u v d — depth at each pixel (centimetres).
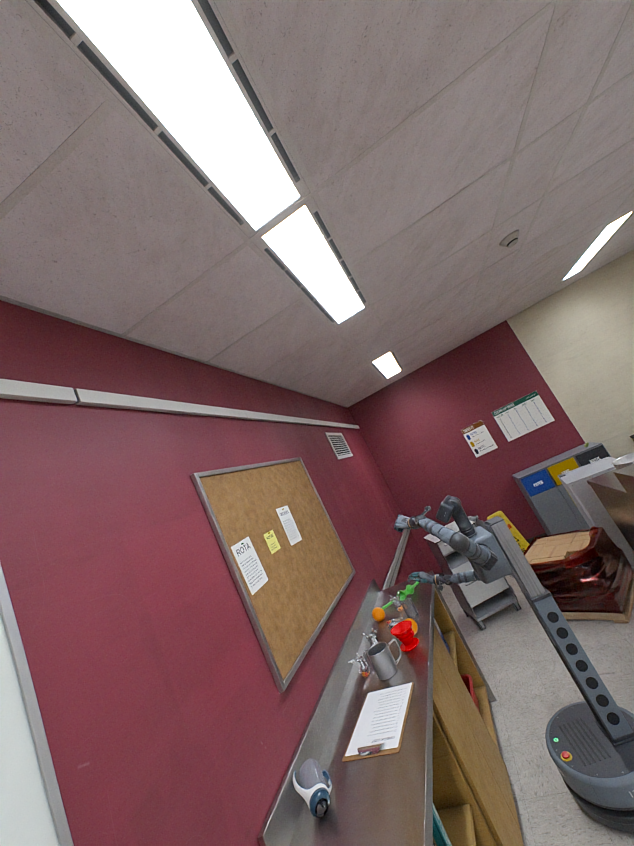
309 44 87.1
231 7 75.4
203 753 98.2
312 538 214.8
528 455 456.0
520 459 458.5
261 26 80.2
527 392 459.1
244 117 95.3
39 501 92.3
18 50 68.2
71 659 82.4
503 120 138.9
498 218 207.2
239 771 104.9
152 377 157.8
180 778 90.7
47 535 90.1
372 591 254.9
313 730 135.4
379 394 517.2
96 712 81.9
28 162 83.6
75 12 67.5
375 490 427.9
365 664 168.3
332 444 360.2
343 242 161.8
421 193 155.2
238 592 139.0
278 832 104.5
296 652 149.7
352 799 109.3
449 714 152.0
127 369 146.0
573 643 169.1
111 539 104.0
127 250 115.0
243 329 191.9
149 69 78.7
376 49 94.9
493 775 163.7
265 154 107.0
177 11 73.0
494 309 392.4
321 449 321.4
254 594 144.3
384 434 512.8
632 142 200.4
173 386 168.5
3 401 97.0
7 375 101.5
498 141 148.1
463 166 151.8
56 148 83.4
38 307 120.1
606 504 278.2
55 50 70.1
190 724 98.7
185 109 87.9
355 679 168.9
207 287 148.0
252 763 109.7
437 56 104.3
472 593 331.0
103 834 74.2
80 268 113.5
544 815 171.0
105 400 124.2
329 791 113.5
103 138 85.4
